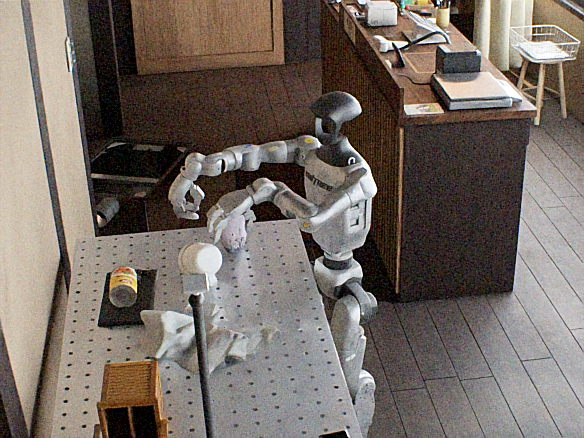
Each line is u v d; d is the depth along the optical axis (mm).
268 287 2661
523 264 4307
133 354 2385
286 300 2598
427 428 3311
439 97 3800
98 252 2860
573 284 4140
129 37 6704
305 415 2159
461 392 3488
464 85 3763
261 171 5264
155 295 2635
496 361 3651
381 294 4111
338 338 2812
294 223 2999
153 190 4282
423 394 3484
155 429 2106
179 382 2278
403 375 3592
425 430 3301
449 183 3793
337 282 2816
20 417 2029
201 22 6706
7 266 2087
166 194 4507
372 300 2812
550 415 3349
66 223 3076
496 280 4060
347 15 4533
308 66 6898
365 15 4776
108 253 2853
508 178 3820
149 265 2784
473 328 3859
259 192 2570
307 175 2732
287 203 2542
